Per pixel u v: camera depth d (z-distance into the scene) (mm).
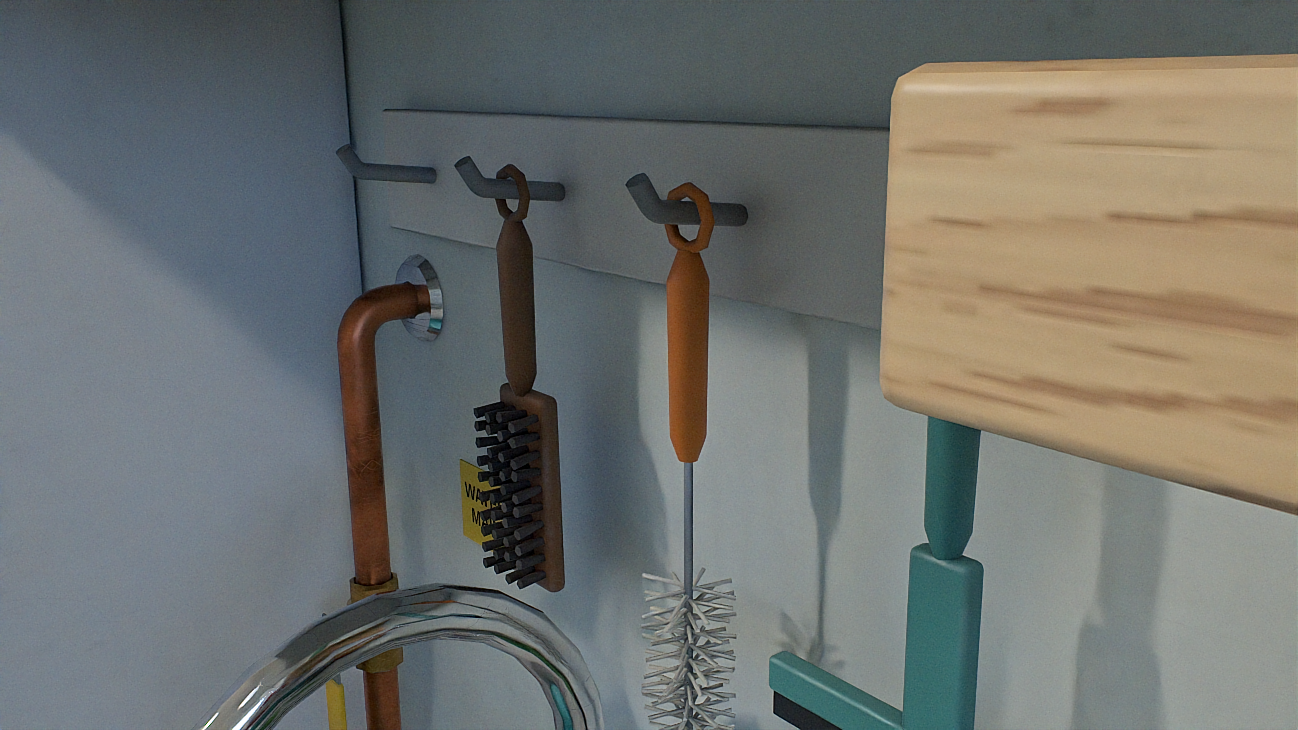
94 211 667
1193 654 355
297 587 791
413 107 687
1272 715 339
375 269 765
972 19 378
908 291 72
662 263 499
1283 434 55
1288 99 53
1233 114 55
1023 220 64
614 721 623
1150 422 61
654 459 556
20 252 648
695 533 540
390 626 452
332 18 732
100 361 684
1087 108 60
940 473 353
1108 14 343
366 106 735
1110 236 61
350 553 811
